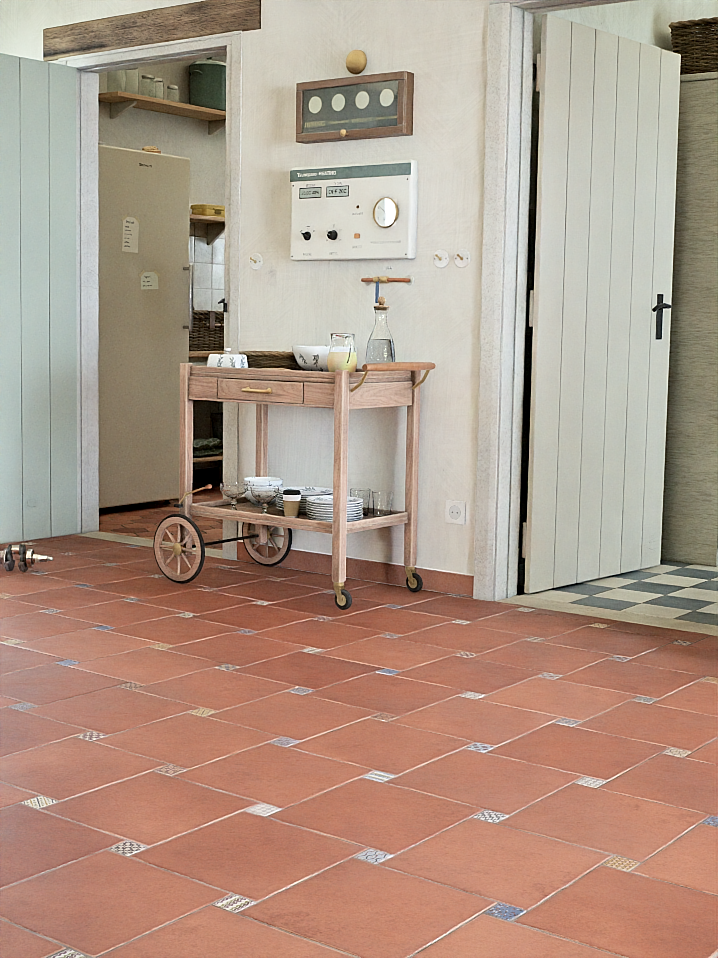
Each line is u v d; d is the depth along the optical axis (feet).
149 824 8.735
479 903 7.630
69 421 19.964
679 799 9.382
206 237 26.901
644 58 17.159
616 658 13.374
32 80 18.935
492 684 12.327
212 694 11.821
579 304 16.598
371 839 8.556
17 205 18.930
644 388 17.841
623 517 17.752
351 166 16.595
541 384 16.177
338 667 12.833
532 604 15.905
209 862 8.139
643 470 18.005
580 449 16.893
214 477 27.639
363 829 8.724
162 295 22.977
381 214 16.382
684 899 7.725
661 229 17.800
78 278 20.059
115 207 21.983
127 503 22.741
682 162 18.464
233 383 16.083
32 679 12.182
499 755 10.291
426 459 16.487
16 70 18.716
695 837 8.676
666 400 18.269
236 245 17.990
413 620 14.934
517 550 16.376
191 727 10.847
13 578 16.873
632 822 8.930
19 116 18.825
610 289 17.060
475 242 15.835
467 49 15.690
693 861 8.281
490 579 16.036
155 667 12.698
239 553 18.400
